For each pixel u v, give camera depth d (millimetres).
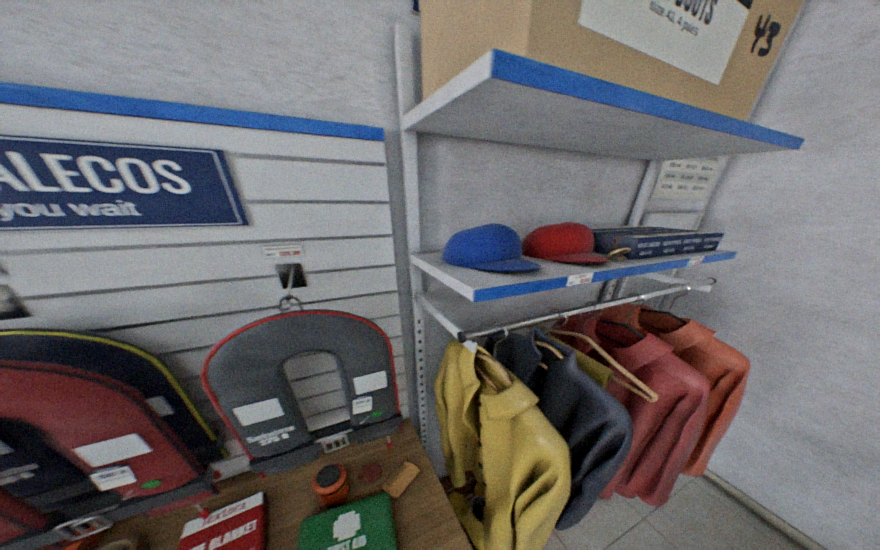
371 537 630
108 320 517
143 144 428
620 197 1015
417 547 662
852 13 888
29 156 387
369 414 689
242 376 503
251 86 472
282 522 707
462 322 969
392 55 534
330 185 569
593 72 366
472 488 1416
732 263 1279
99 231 456
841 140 956
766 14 466
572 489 735
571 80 350
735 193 1219
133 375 511
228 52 443
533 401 511
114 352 488
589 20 331
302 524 652
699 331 819
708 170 1170
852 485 1105
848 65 914
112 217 451
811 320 1106
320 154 536
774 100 1067
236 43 442
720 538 1297
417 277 762
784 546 1272
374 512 680
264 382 526
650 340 740
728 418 775
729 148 707
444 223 755
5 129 372
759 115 1108
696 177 1157
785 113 1050
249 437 563
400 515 728
